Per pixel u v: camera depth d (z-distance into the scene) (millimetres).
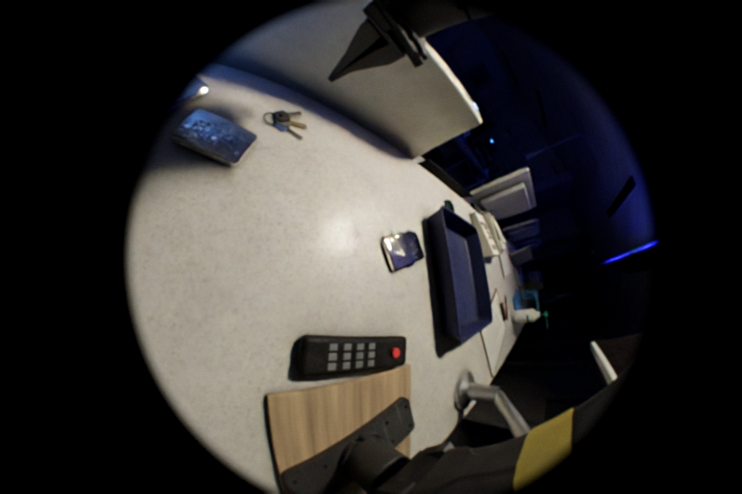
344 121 298
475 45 2475
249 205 161
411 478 85
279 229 182
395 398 221
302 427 132
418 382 272
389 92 262
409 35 96
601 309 2509
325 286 207
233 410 101
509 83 3330
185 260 108
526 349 3528
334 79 139
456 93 252
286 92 214
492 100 3769
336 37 152
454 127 338
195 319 105
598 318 2702
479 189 798
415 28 93
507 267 984
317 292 198
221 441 78
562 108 1630
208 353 105
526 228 1277
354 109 300
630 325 1207
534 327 5486
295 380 153
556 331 3783
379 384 211
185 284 105
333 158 260
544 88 1769
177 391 71
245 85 162
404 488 69
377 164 335
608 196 1460
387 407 207
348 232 250
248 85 166
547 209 4082
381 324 251
